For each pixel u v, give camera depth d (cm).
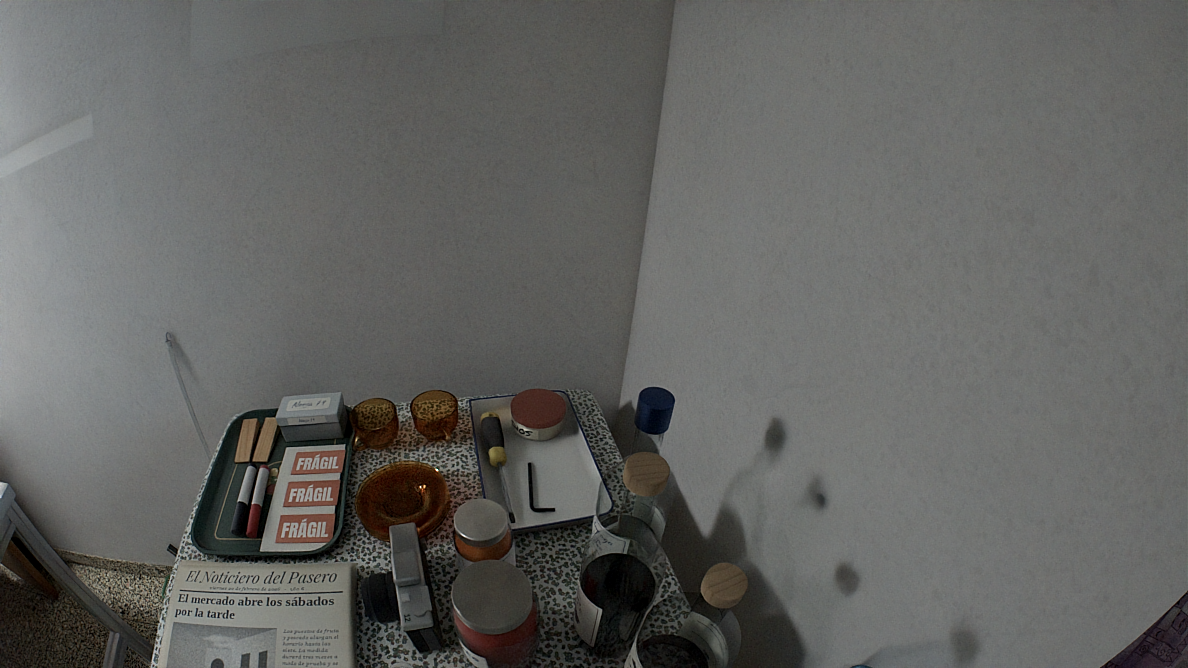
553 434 74.3
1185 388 10.1
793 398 46.2
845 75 33.2
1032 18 15.1
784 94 41.7
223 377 69.8
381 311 74.6
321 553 49.6
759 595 52.2
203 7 37.1
